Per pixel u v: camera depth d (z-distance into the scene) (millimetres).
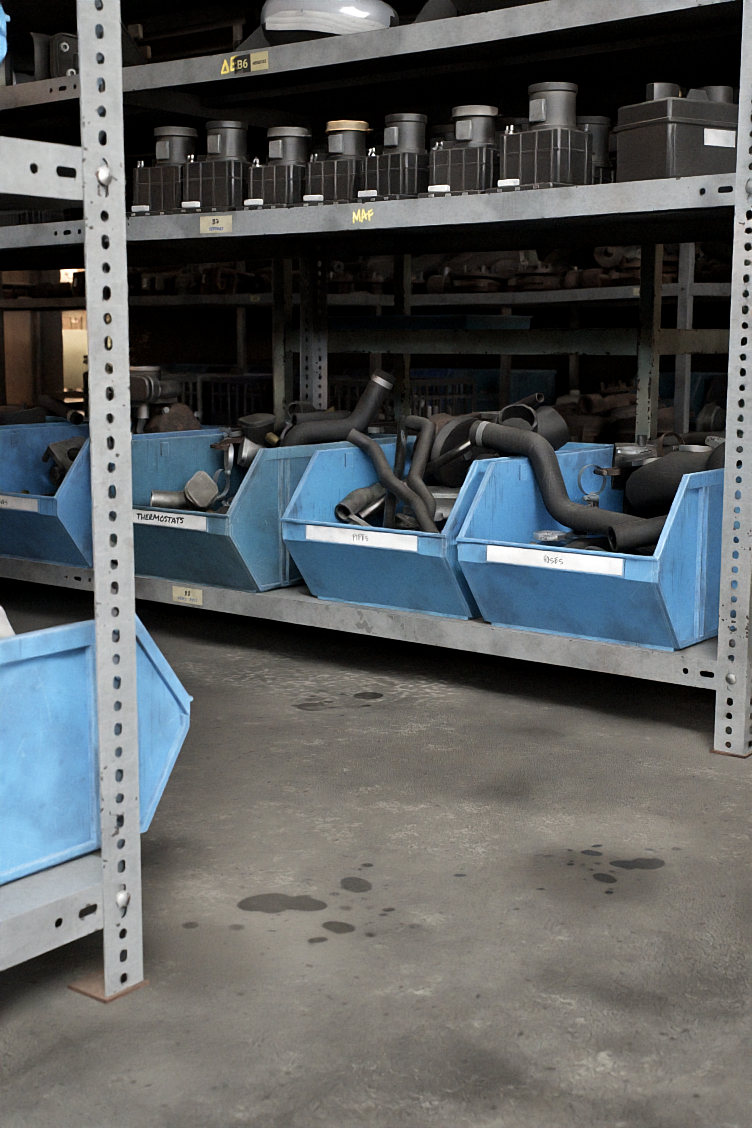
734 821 1618
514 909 1368
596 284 4626
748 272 1782
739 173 1774
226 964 1248
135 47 2764
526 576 1979
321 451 2290
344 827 1596
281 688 2226
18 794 1159
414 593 2165
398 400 3483
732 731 1867
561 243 2607
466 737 1955
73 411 3049
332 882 1435
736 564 1836
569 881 1439
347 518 2220
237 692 2201
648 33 2109
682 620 1929
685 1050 1100
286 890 1414
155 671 1265
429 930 1319
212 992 1195
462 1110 1014
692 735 1966
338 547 2185
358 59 2106
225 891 1412
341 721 2035
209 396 5963
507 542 1976
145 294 5852
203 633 2639
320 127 2910
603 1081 1054
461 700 2154
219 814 1639
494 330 2791
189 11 3088
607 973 1231
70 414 3045
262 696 2177
